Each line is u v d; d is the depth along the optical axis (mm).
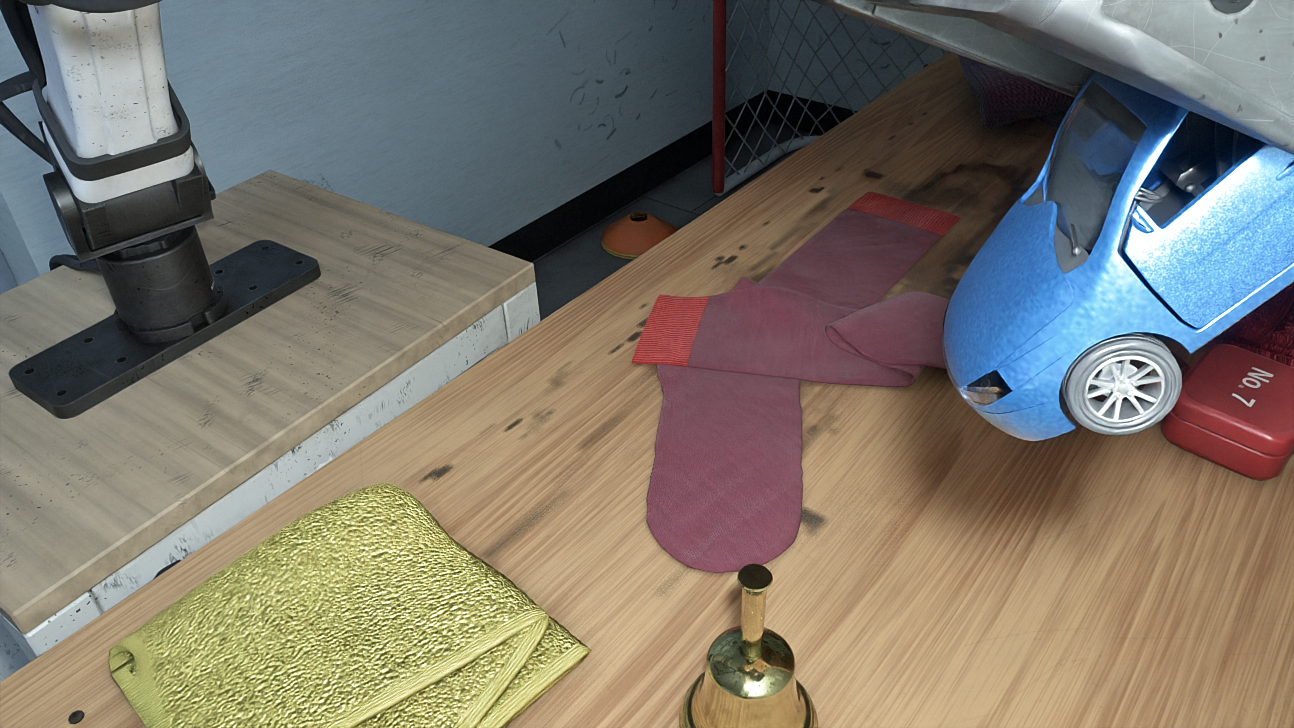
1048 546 489
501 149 2103
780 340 630
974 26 193
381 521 480
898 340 617
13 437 560
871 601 465
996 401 184
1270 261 160
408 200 1946
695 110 2634
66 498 517
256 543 509
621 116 2390
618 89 2345
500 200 2156
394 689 411
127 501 513
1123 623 449
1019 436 191
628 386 608
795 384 599
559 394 604
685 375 610
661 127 2538
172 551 521
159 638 434
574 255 2330
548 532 509
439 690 416
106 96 454
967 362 192
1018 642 443
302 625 441
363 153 1818
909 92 987
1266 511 503
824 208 790
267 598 450
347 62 1720
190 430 560
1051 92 855
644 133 2489
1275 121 133
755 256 731
